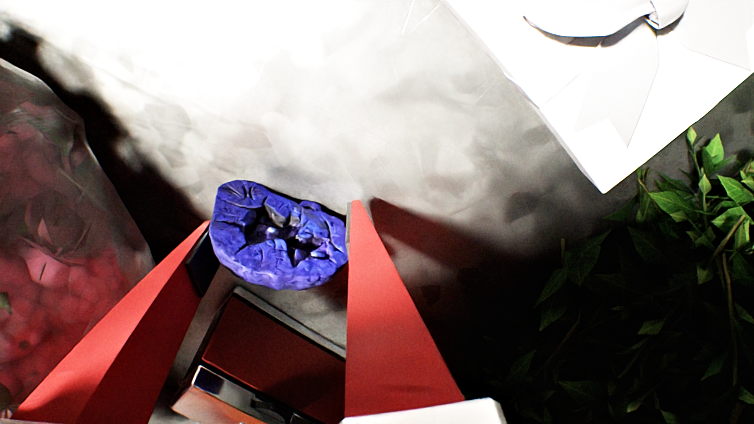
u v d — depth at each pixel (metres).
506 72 0.110
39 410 0.066
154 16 0.124
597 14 0.083
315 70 0.137
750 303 0.097
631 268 0.136
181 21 0.126
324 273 0.139
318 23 0.128
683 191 0.138
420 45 0.132
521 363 0.157
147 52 0.131
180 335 0.114
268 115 0.146
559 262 0.183
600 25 0.084
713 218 0.129
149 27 0.126
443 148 0.153
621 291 0.140
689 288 0.109
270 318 0.194
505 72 0.113
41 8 0.118
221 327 0.168
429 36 0.130
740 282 0.105
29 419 0.063
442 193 0.164
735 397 0.079
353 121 0.148
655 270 0.141
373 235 0.125
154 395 0.094
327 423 0.174
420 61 0.135
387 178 0.161
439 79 0.138
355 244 0.121
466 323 0.206
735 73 0.095
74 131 0.136
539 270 0.186
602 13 0.082
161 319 0.105
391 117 0.147
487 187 0.162
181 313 0.117
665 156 0.152
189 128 0.149
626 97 0.102
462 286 0.192
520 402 0.155
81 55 0.130
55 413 0.065
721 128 0.143
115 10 0.122
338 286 0.193
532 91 0.103
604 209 0.167
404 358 0.076
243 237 0.137
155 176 0.161
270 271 0.130
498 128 0.148
